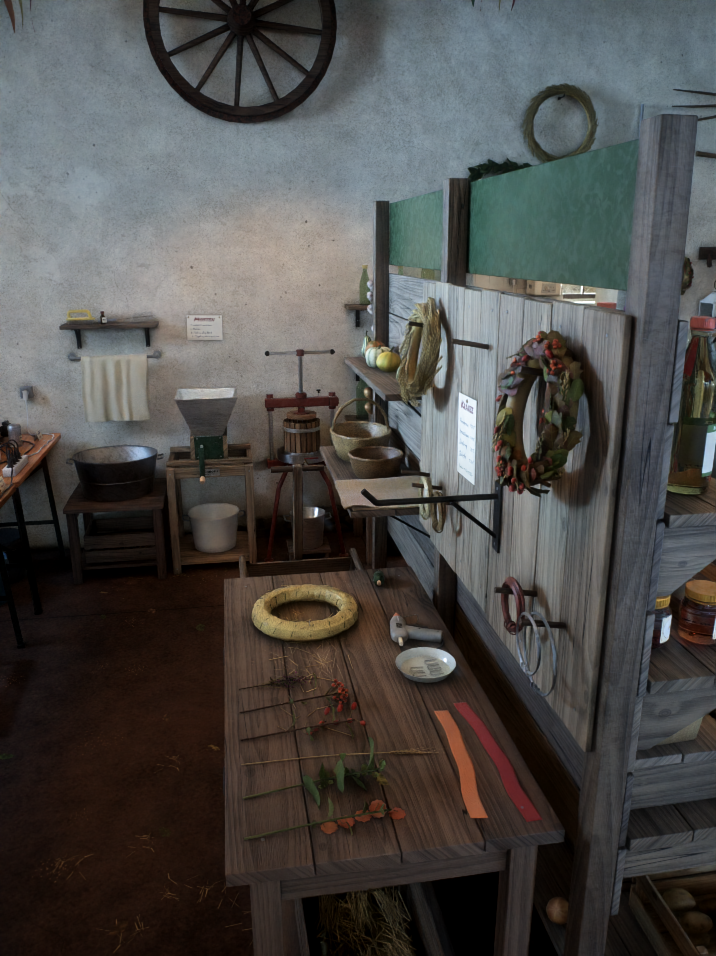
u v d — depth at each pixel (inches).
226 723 68.14
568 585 55.20
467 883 91.34
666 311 44.69
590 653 52.16
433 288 87.31
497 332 67.23
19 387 180.40
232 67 170.86
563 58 181.81
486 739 65.69
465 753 63.88
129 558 177.72
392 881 56.89
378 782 60.52
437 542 91.34
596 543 50.53
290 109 172.02
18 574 174.48
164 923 85.82
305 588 90.92
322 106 176.35
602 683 52.05
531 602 62.45
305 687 73.75
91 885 90.99
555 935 74.97
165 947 82.78
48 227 173.55
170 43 167.53
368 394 133.32
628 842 55.70
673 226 43.35
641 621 50.34
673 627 59.15
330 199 182.13
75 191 172.58
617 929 75.52
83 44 165.25
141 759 114.00
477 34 177.37
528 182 66.26
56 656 142.93
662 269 43.95
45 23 163.02
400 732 66.80
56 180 171.28
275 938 55.86
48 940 83.45
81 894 89.67
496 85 180.94
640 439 46.68
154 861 94.74
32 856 95.33
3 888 90.36
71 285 177.69
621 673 51.23
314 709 70.22
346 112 177.56
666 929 75.03
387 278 124.94
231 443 194.24
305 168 179.32
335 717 69.01
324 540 184.45
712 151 193.84
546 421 49.96
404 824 56.02
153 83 169.35
